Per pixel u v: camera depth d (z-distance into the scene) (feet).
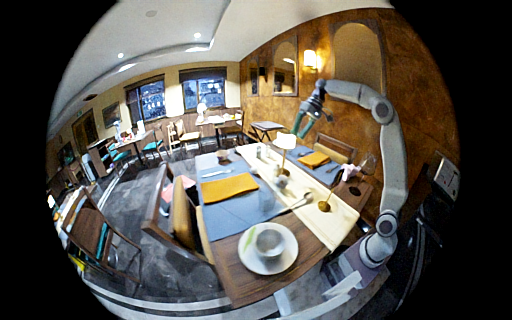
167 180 5.535
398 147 0.412
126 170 6.116
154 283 1.213
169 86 7.416
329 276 0.790
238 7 1.814
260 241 0.963
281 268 0.716
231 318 0.930
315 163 2.218
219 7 1.979
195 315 0.803
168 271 1.758
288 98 5.316
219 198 1.513
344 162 2.364
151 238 2.533
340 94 0.852
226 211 1.363
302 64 3.779
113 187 4.173
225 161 2.489
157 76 6.316
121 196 3.776
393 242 0.335
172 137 9.342
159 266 1.783
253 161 2.472
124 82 4.665
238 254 0.893
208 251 1.543
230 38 4.438
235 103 11.047
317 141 3.235
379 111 0.503
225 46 5.465
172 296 1.100
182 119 9.368
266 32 3.851
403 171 0.376
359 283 0.358
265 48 5.337
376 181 2.348
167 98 7.837
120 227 2.293
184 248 1.007
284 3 1.461
